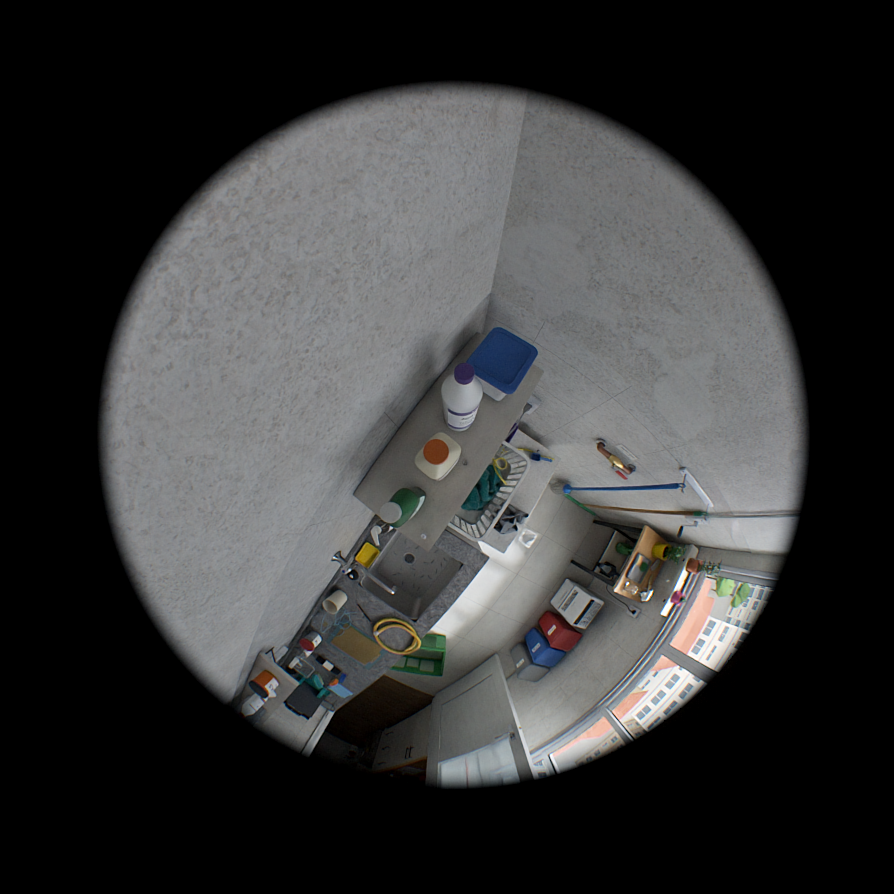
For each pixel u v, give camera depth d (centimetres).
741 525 33.7
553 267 35.6
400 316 29.2
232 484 16.2
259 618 29.4
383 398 40.8
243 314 9.9
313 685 61.5
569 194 18.4
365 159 7.0
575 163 12.0
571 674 88.3
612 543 145.7
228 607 17.5
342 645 76.3
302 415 23.3
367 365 30.1
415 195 14.1
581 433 86.9
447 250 26.3
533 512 181.8
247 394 14.3
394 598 94.4
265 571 28.1
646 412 50.5
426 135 7.1
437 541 95.1
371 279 19.7
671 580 81.7
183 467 9.2
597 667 76.7
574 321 45.1
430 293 31.4
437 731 68.1
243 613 22.3
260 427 17.7
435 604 87.0
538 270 38.6
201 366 8.5
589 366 54.3
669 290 21.2
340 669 70.5
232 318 9.2
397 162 8.9
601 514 166.7
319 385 23.4
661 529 102.2
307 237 10.1
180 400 7.6
